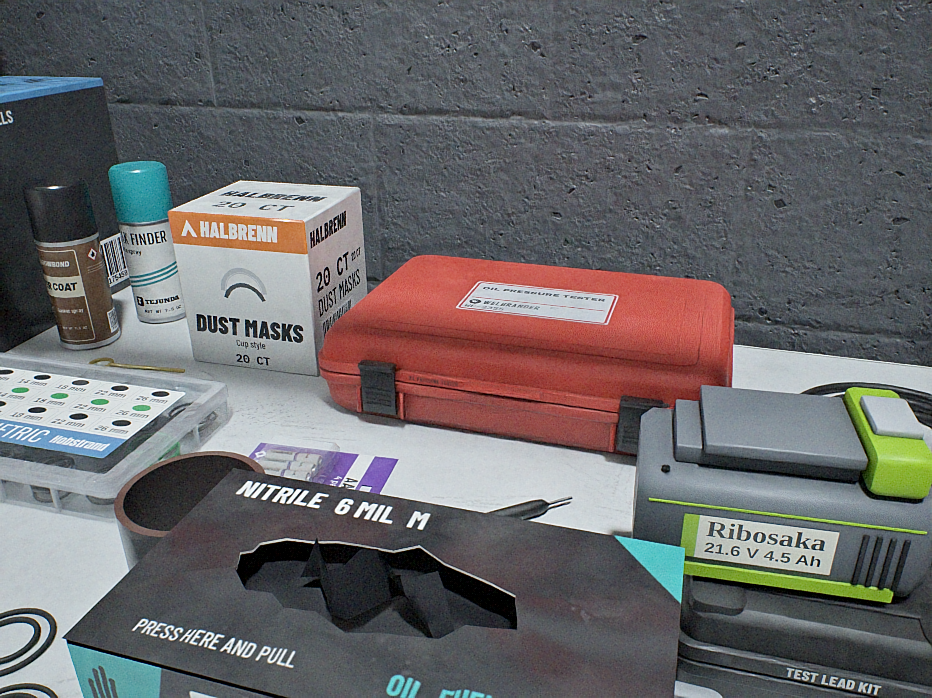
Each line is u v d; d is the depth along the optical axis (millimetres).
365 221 933
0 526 527
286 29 864
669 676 276
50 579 479
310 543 372
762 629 354
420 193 896
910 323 789
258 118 920
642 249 843
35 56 981
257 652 287
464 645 285
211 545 341
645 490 359
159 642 293
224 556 335
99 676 299
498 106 827
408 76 843
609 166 817
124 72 950
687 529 359
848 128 734
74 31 948
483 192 872
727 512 351
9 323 780
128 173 773
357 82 864
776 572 359
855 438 351
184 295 726
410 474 578
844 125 734
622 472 578
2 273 766
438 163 874
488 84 820
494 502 546
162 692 291
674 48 751
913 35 688
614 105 790
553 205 853
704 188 796
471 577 354
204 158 966
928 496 340
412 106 856
